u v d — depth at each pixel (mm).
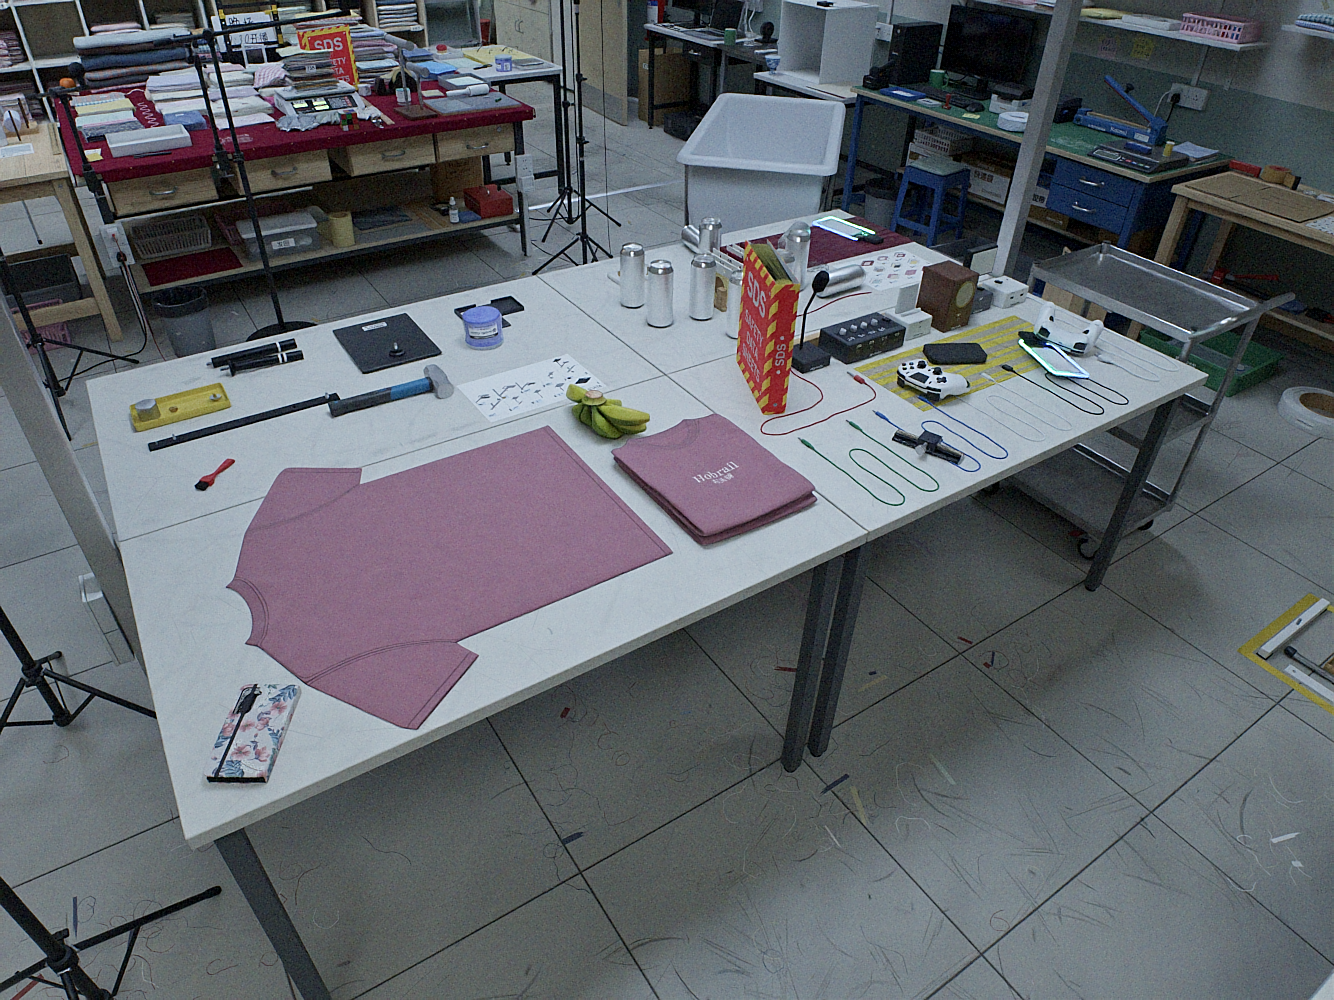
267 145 3597
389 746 1213
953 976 1704
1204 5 3665
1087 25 4129
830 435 1881
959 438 1884
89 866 1838
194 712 1250
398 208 4531
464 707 1272
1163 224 4142
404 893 1818
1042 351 2181
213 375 2038
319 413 1911
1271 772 2098
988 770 2097
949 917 1800
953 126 4213
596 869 1874
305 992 1461
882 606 2549
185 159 3451
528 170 4339
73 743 2092
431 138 4044
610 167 5950
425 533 1581
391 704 1267
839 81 5094
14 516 2792
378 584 1471
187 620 1397
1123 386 2089
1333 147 3436
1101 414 1980
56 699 2074
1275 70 3521
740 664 2356
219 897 1796
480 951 1725
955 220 4782
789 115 3815
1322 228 3119
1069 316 2403
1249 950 1742
